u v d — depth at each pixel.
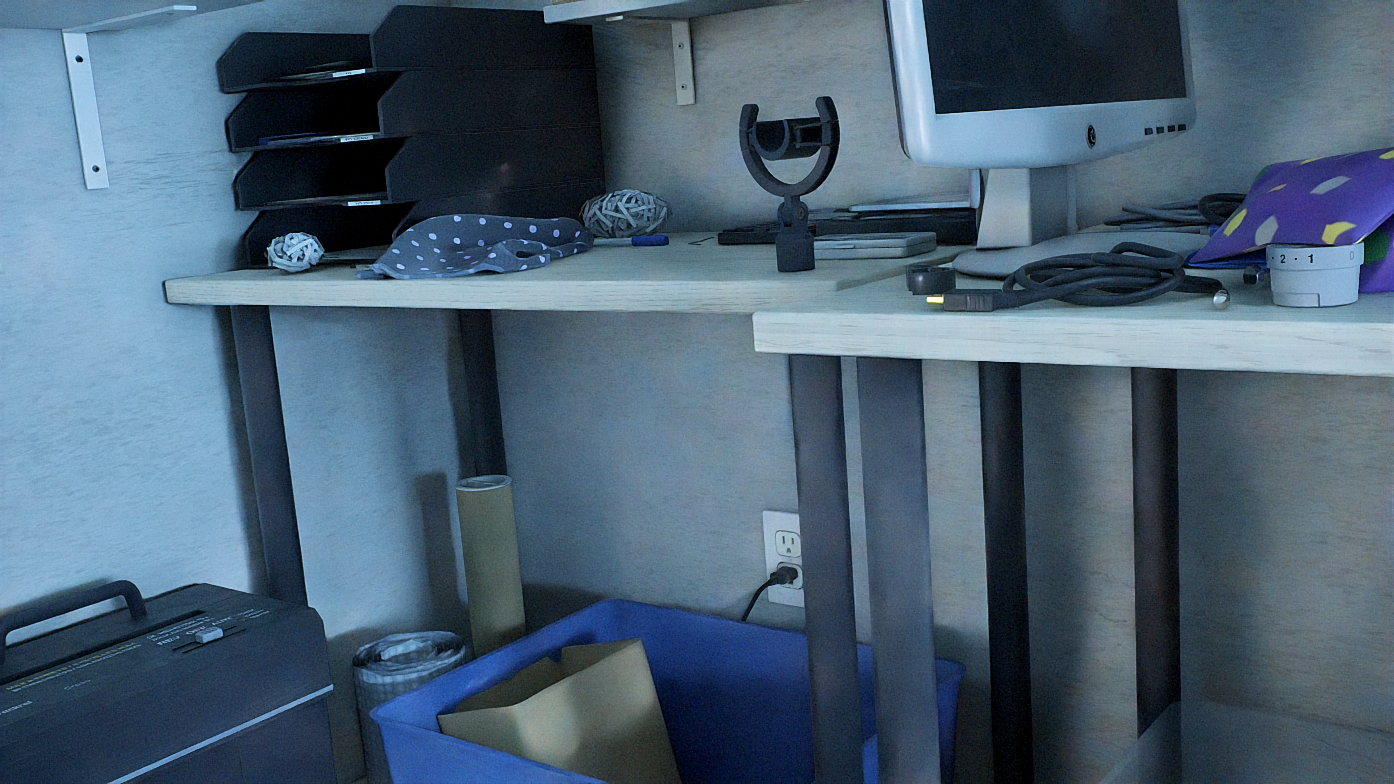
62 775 1.179
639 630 1.660
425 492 1.796
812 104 1.490
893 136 1.439
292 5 1.595
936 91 0.773
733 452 1.647
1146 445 1.235
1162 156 1.276
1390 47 1.147
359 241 1.658
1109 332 0.698
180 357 1.502
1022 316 0.728
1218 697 1.343
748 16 1.518
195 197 1.507
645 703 1.527
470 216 1.365
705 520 1.694
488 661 1.521
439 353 1.803
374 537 1.732
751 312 1.015
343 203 1.423
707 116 1.576
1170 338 0.680
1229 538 1.307
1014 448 1.325
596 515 1.805
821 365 1.042
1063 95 0.916
